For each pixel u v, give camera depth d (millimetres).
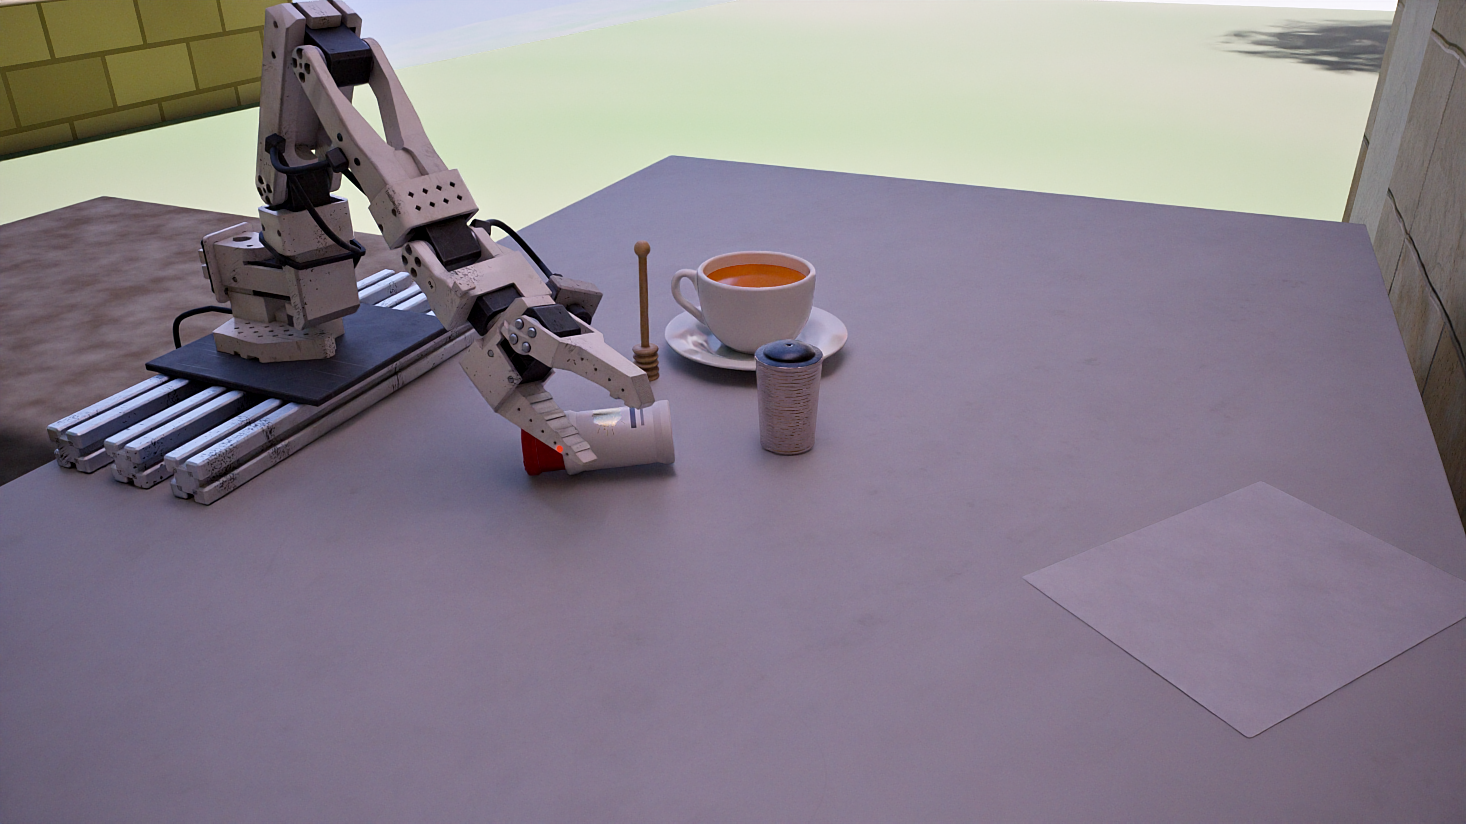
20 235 3632
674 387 834
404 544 640
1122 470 719
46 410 2458
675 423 780
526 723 506
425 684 530
